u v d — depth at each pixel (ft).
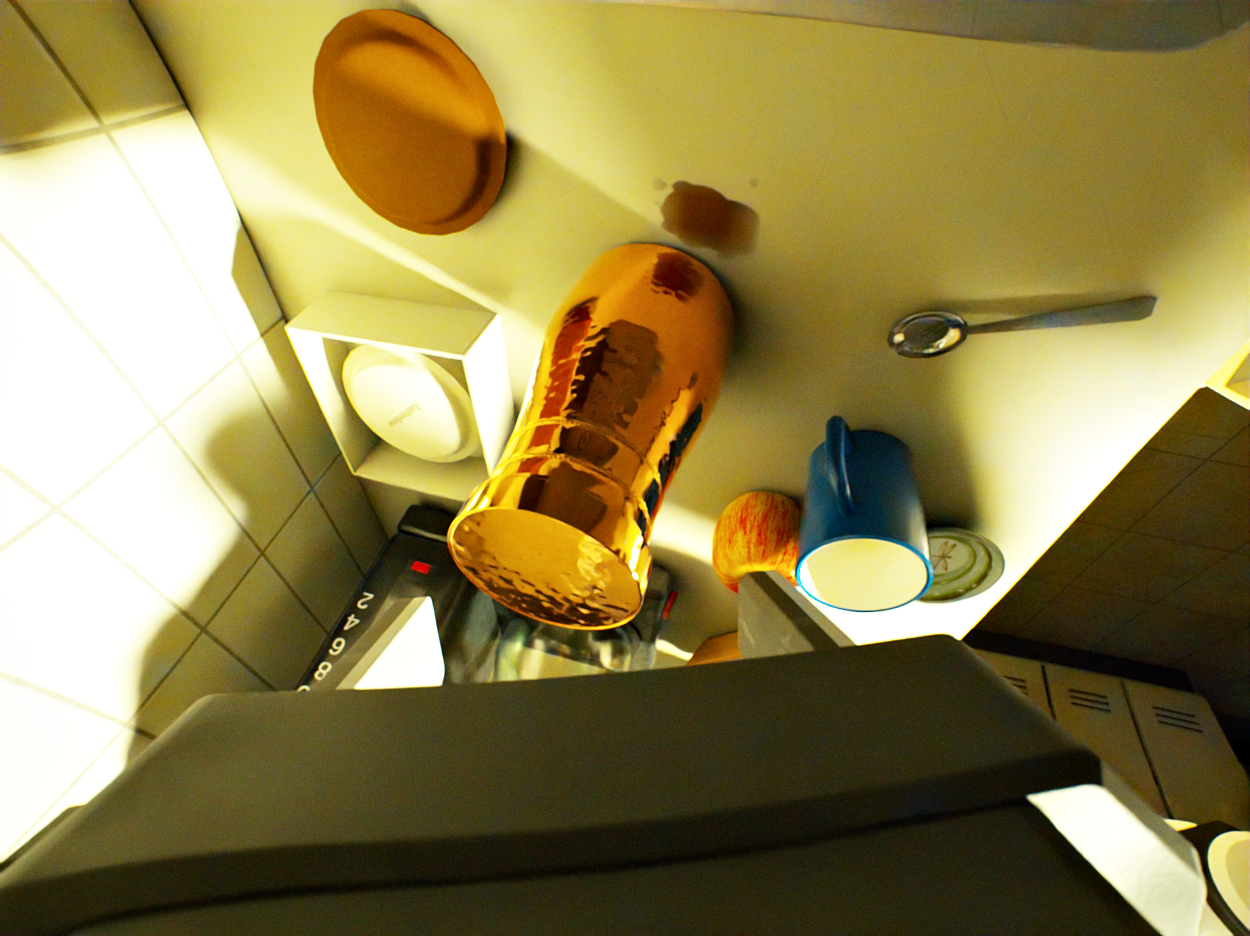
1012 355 1.005
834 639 0.295
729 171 0.905
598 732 0.175
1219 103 0.684
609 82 0.845
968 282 0.933
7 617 0.910
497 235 1.092
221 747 0.167
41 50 0.825
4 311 0.831
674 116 0.861
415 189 0.987
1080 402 1.034
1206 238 0.788
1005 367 1.026
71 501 0.966
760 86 0.801
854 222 0.914
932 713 0.172
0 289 0.822
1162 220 0.785
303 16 0.865
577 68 0.839
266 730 0.176
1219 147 0.713
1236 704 6.559
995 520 1.312
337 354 1.368
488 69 0.867
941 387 1.096
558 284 1.144
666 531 1.652
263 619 1.513
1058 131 0.742
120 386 1.011
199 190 1.081
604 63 0.826
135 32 0.925
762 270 1.019
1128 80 0.686
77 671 1.030
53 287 0.880
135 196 0.969
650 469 0.779
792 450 1.315
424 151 0.929
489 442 1.329
